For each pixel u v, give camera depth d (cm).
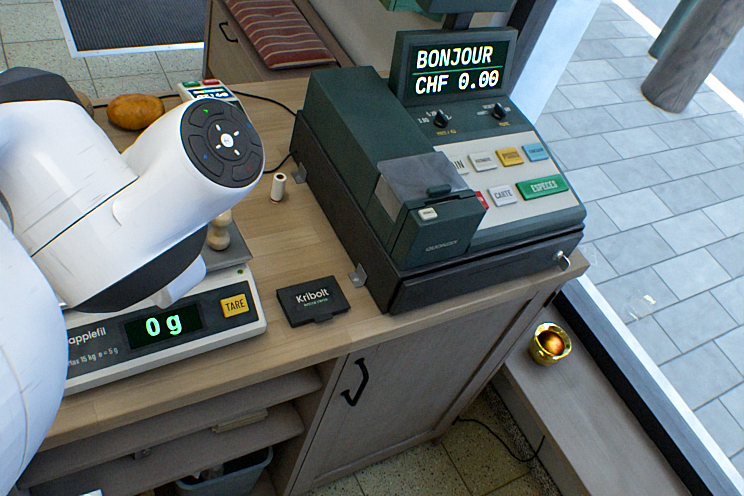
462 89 118.9
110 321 83.5
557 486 187.2
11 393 20.4
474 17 175.2
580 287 180.3
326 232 113.1
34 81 40.2
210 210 45.3
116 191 42.5
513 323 138.1
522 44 173.8
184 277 62.1
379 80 112.2
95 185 41.5
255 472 144.1
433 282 100.8
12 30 265.4
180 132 42.7
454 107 118.5
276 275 104.2
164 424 103.3
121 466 115.7
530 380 162.5
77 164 41.0
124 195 42.1
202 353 91.8
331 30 246.9
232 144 45.1
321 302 101.1
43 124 39.8
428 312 107.5
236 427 126.3
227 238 91.4
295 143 119.8
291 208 114.6
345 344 99.5
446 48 112.1
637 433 160.3
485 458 195.1
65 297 43.1
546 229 111.1
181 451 120.4
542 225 109.6
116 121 113.1
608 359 167.6
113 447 98.7
